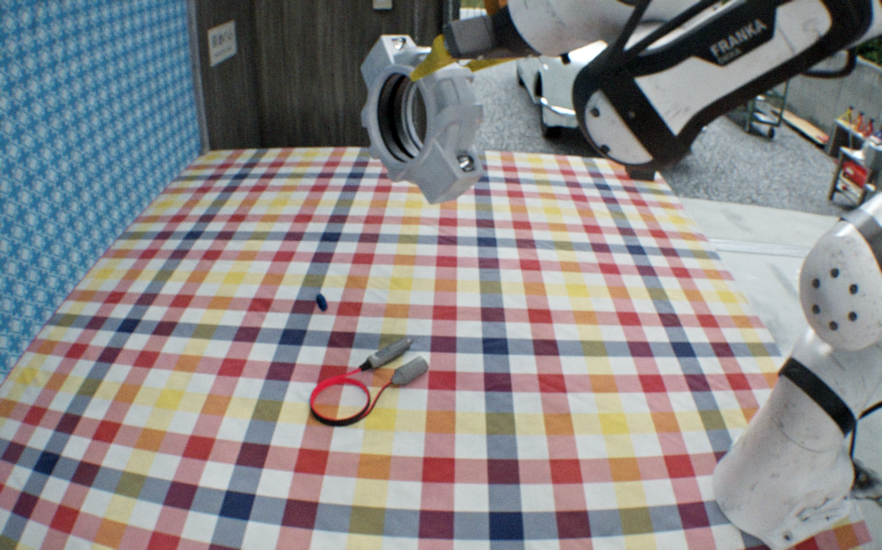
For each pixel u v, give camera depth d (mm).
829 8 224
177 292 889
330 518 554
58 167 801
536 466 622
